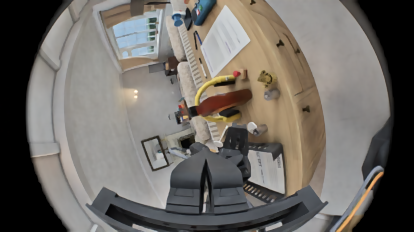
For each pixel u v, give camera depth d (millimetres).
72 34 370
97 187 750
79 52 758
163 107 4071
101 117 1597
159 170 3618
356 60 67
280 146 295
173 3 785
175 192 56
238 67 387
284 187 294
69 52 403
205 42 517
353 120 105
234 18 309
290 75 309
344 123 130
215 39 443
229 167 73
